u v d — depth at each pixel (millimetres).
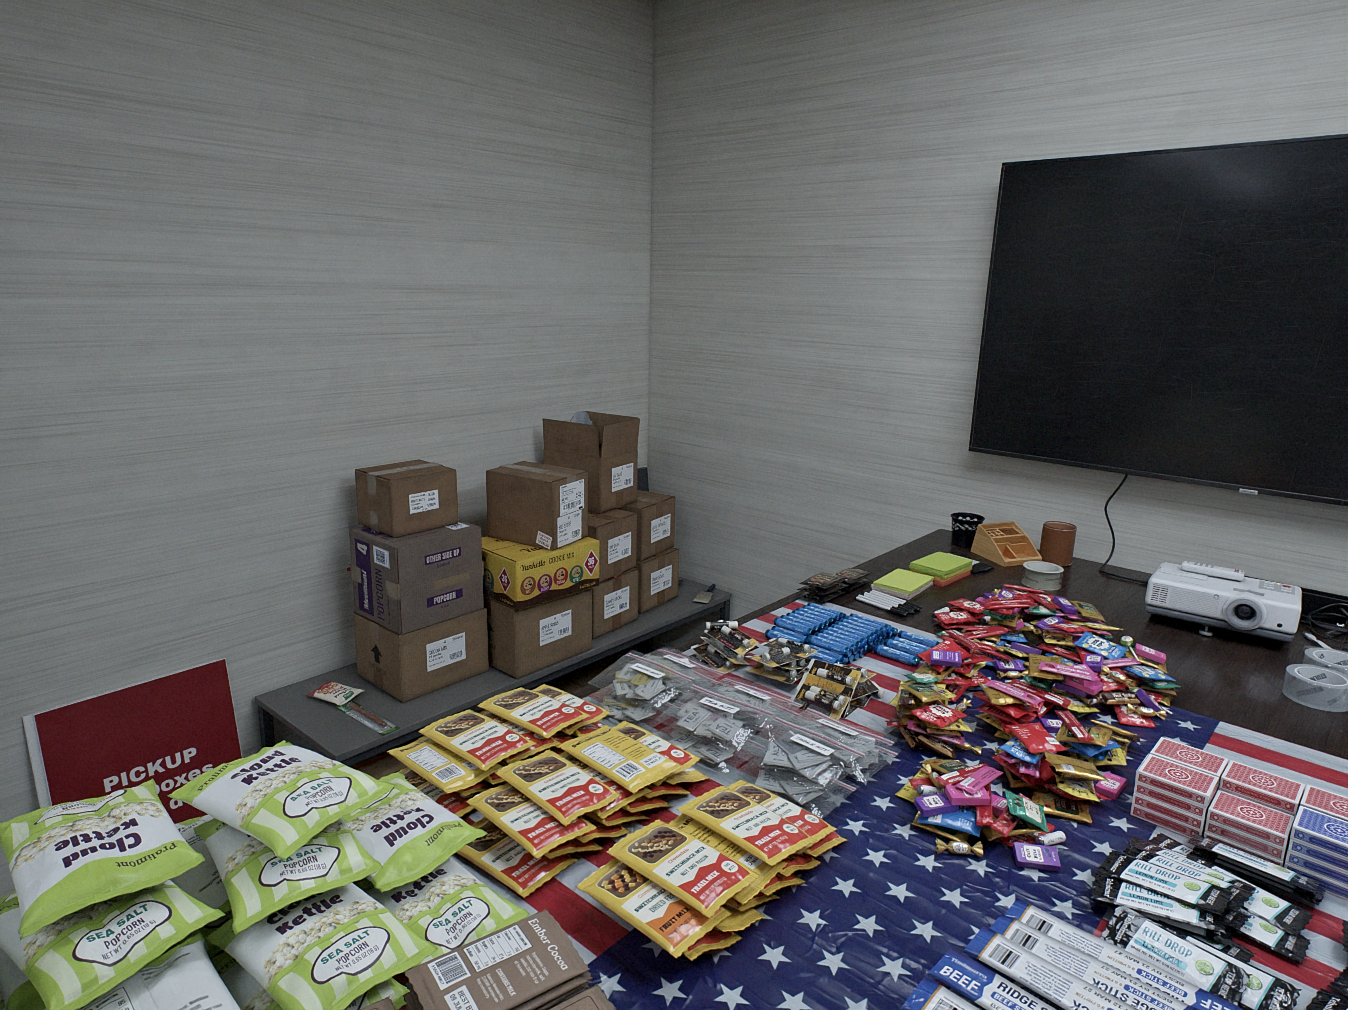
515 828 1159
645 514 3223
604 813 1209
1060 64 2412
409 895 1055
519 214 3011
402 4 2575
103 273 2142
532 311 3128
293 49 2373
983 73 2548
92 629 2265
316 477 2634
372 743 2368
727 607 3523
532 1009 827
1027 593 2121
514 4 2852
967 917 1105
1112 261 2335
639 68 3301
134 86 2123
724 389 3386
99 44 2060
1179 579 2051
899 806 1329
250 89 2311
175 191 2224
